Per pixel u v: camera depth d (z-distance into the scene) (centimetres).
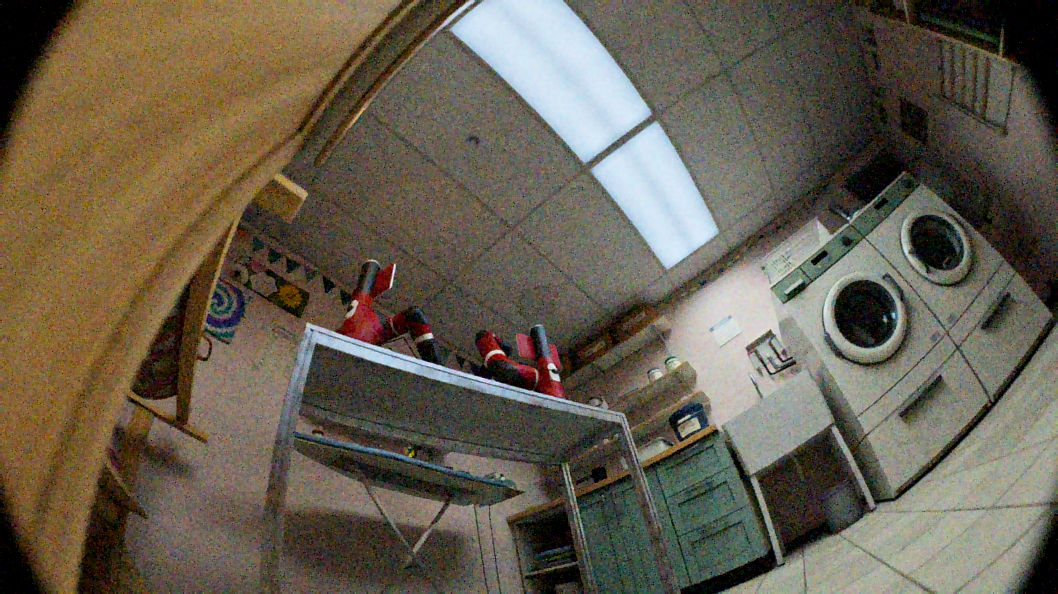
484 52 151.5
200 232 17.8
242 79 10.9
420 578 153.1
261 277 178.0
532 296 281.8
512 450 150.6
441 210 217.0
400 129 174.2
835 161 217.3
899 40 88.5
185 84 6.4
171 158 8.9
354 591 121.0
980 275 68.5
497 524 222.2
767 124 194.4
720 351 251.2
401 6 25.6
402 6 25.6
